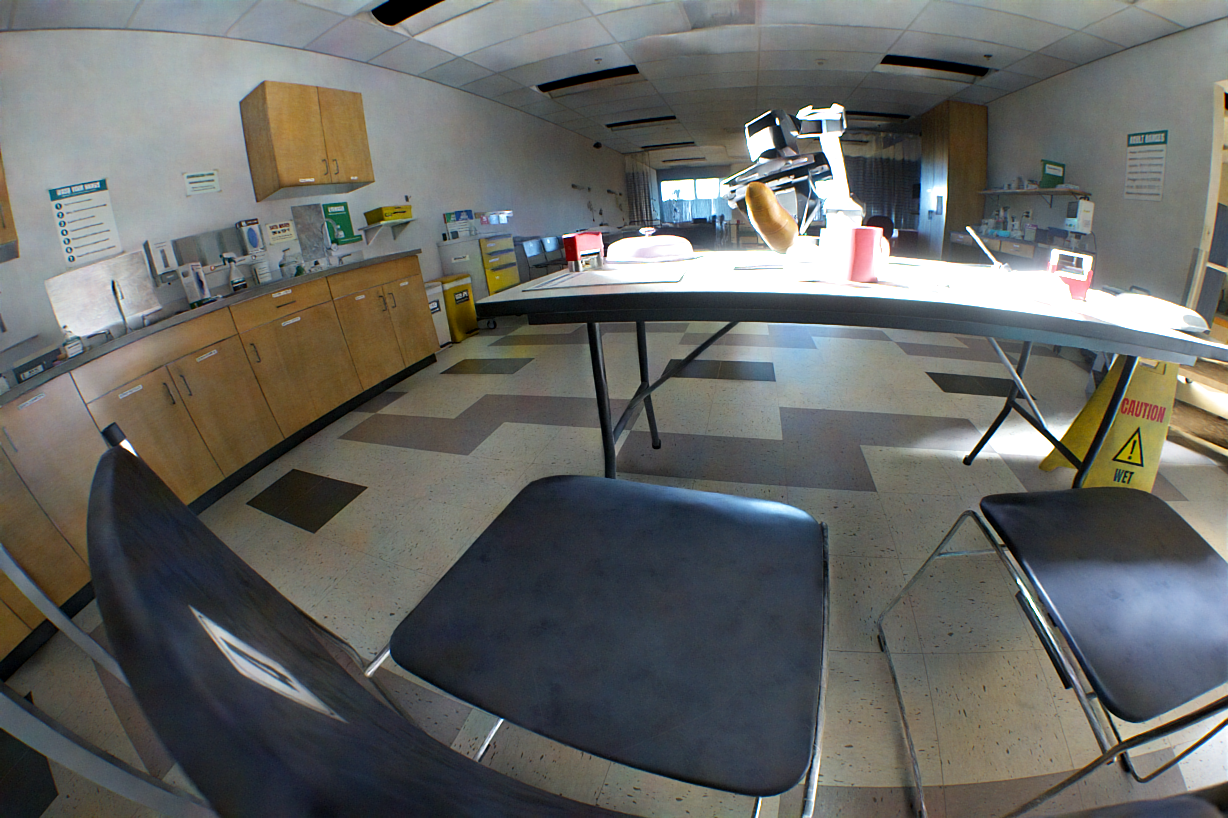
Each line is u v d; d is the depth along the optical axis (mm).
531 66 2910
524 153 4513
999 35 1483
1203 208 839
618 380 2198
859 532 1025
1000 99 2612
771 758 257
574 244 870
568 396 2065
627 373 2281
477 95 3426
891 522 1036
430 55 2287
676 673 352
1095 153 1628
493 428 1819
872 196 5819
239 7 935
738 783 240
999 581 763
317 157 1798
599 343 824
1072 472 1042
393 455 1673
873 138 5803
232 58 1218
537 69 3003
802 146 7270
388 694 406
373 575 1034
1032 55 1556
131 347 959
